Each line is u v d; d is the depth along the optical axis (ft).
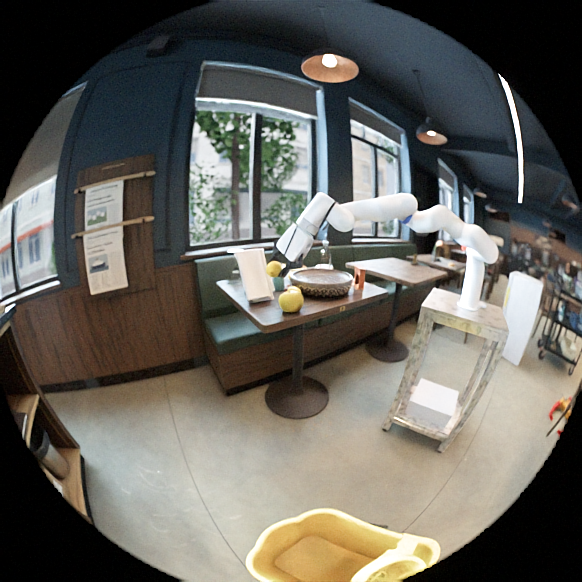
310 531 1.459
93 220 2.976
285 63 3.843
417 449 2.870
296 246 2.379
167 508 1.681
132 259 3.843
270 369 4.767
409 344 6.429
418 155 8.249
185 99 3.168
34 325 2.369
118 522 0.880
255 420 3.912
